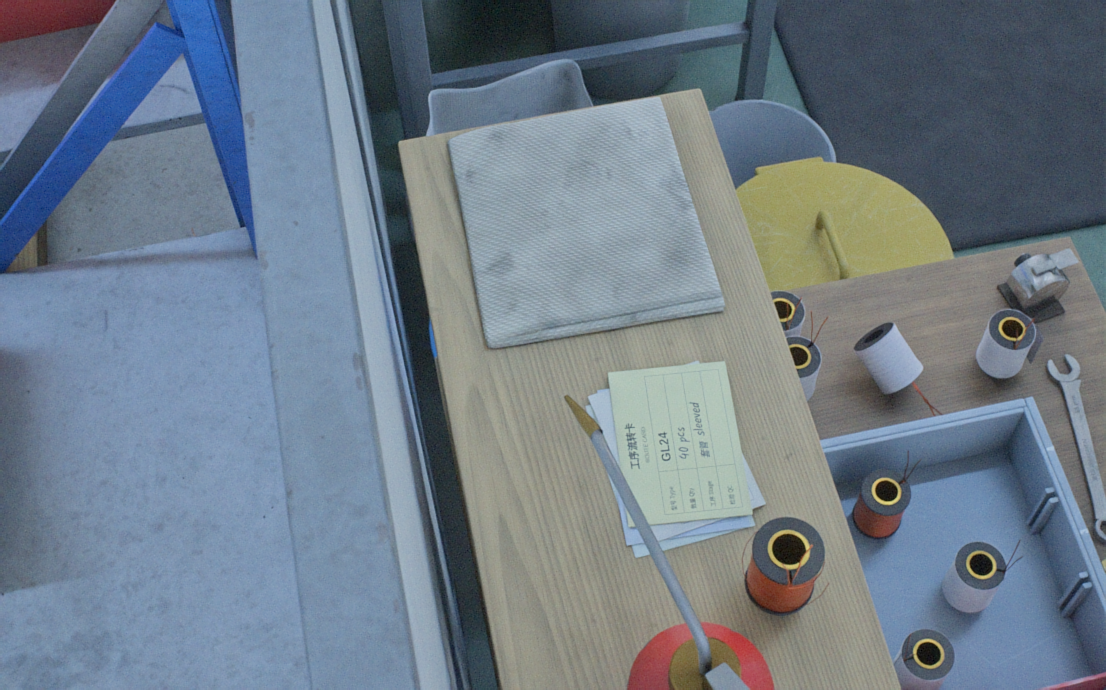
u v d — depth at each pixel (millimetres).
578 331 926
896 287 1298
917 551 1159
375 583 394
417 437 1378
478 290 945
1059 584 1136
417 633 527
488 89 1971
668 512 858
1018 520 1170
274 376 430
